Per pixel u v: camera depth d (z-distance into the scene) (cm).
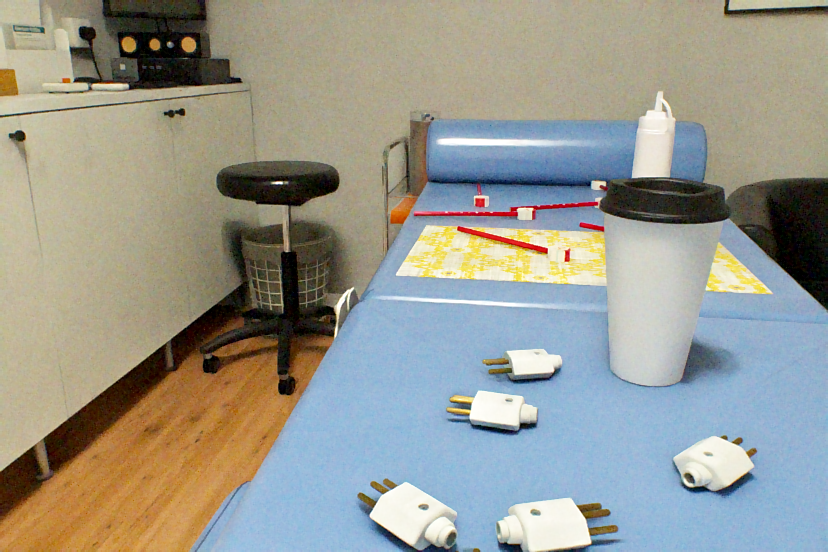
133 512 149.4
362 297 75.4
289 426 47.8
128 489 157.3
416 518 35.1
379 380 54.0
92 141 159.5
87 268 160.0
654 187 54.3
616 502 39.2
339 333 65.0
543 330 64.2
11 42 163.4
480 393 48.1
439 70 239.2
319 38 242.1
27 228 139.9
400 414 48.8
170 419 188.0
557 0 226.9
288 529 36.8
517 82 236.4
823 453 44.2
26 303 140.6
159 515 148.4
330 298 269.4
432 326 65.0
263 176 191.1
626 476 41.6
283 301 217.7
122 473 163.4
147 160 183.2
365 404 50.2
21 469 164.8
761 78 207.1
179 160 200.3
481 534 36.5
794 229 183.5
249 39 245.9
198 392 203.3
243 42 246.6
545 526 34.6
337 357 58.3
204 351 210.4
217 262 228.9
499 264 84.5
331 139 252.1
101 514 148.7
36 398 145.0
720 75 214.9
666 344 51.6
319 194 197.4
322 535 36.4
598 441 45.5
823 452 44.3
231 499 50.8
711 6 212.4
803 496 39.8
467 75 238.2
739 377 54.8
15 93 154.6
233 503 50.2
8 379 136.7
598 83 232.6
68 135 151.0
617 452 44.2
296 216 263.0
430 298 73.5
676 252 48.6
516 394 51.8
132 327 180.0
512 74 235.9
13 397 138.3
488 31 233.0
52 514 148.6
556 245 87.5
